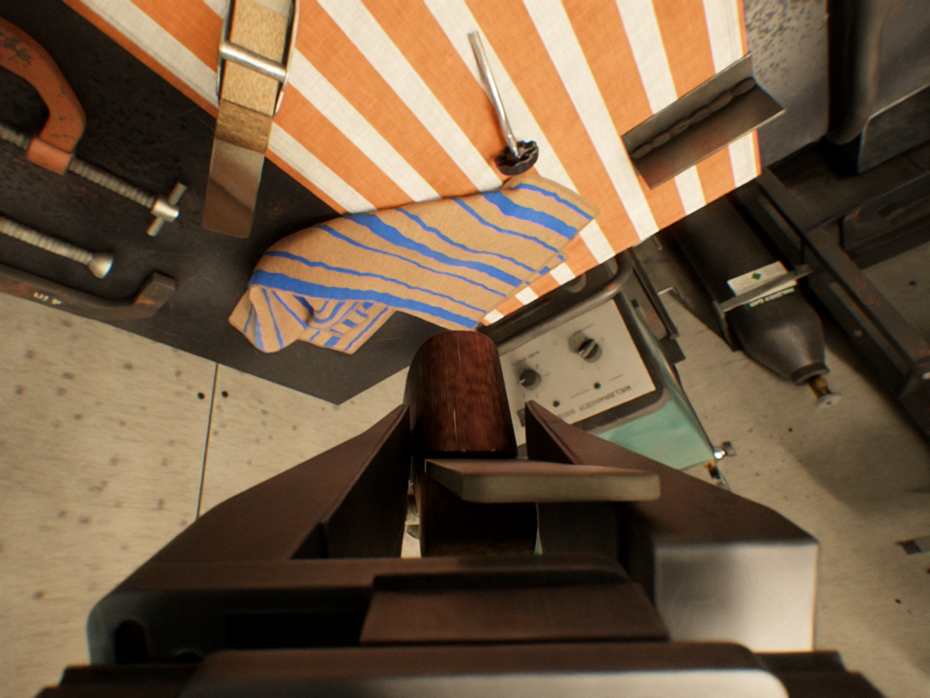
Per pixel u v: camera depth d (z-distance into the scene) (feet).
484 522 0.341
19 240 1.153
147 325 1.491
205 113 0.982
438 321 1.684
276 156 1.085
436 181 1.223
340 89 0.985
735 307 4.007
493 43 0.964
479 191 1.276
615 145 1.230
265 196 1.175
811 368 3.590
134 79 0.905
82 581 1.202
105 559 1.262
